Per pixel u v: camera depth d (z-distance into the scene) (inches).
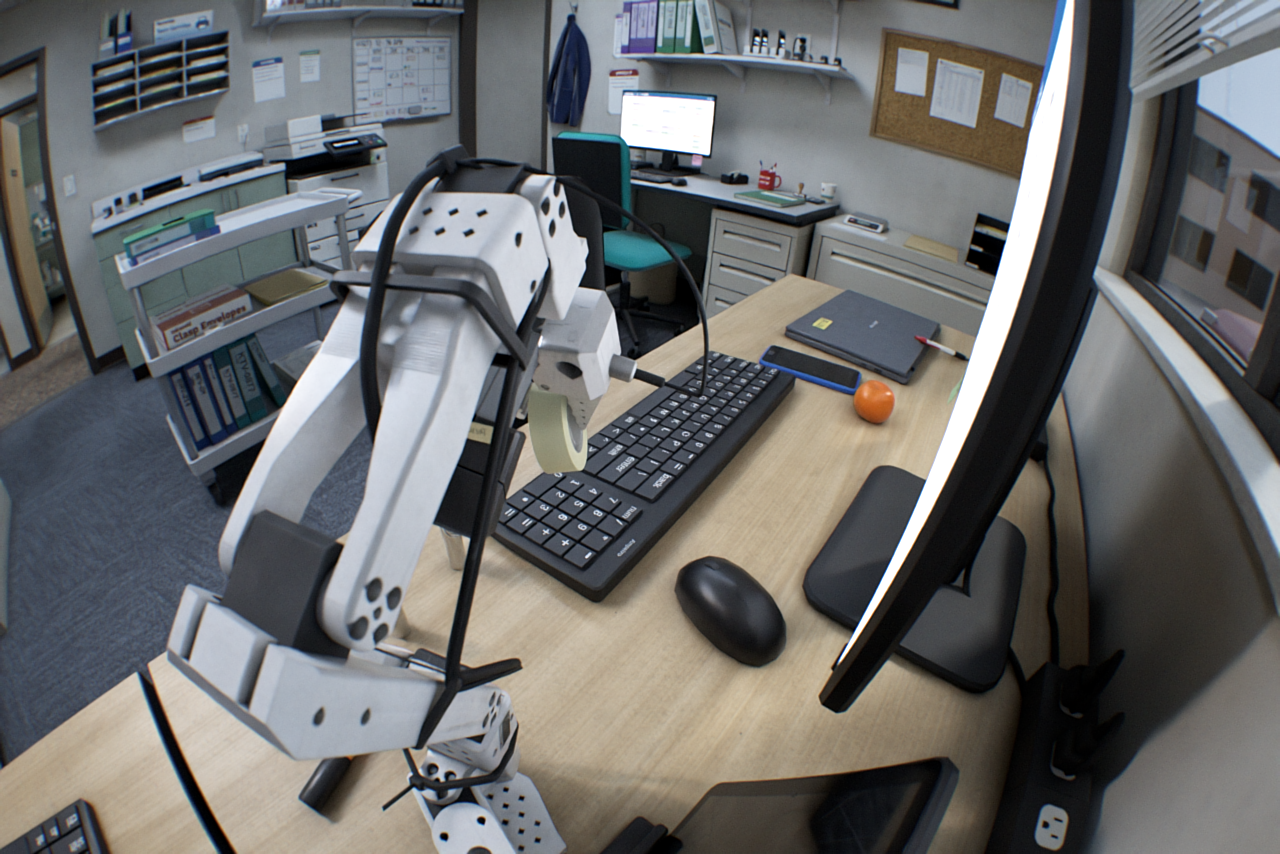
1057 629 13.79
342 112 110.92
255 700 3.20
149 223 67.94
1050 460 23.10
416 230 5.70
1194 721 6.18
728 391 25.10
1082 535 18.14
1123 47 2.26
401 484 4.54
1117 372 22.13
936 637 13.94
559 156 78.14
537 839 9.21
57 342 96.04
